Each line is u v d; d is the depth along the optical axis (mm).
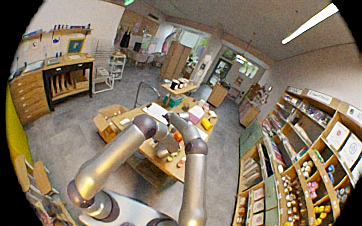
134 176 1106
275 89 3019
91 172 200
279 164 1122
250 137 2316
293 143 1242
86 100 1594
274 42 2528
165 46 6980
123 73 3302
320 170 383
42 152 437
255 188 1140
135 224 275
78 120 1201
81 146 969
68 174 596
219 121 3425
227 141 2665
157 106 1151
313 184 393
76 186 157
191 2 2698
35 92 429
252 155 2010
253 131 2338
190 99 1721
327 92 723
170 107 1261
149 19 4592
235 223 871
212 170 1709
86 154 945
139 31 4662
